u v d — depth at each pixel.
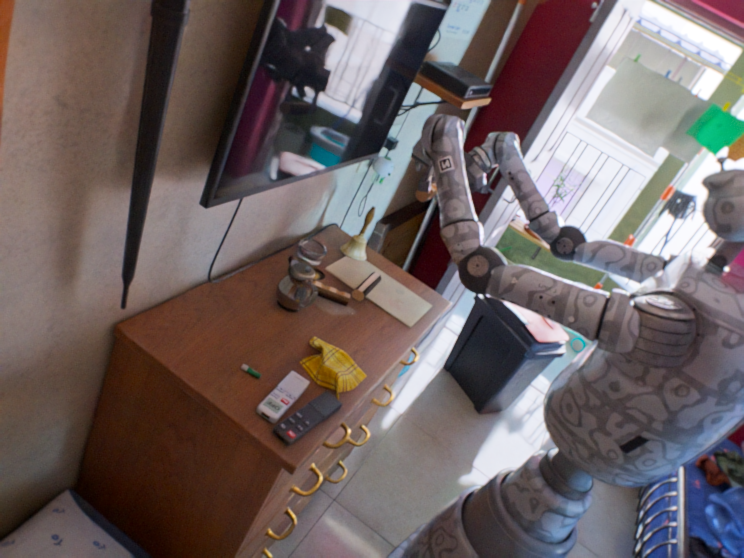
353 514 2.038
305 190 1.586
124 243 1.047
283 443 1.089
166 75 0.809
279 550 1.813
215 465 1.164
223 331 1.264
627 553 2.456
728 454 2.440
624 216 3.810
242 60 1.029
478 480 2.435
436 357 3.031
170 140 0.990
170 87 0.830
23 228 0.827
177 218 1.144
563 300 1.017
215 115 1.056
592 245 1.430
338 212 1.909
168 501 1.268
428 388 2.793
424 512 2.178
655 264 1.374
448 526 1.499
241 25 0.972
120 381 1.209
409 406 2.629
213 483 1.184
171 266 1.229
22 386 1.032
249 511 1.164
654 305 0.957
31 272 0.891
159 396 1.171
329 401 1.203
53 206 0.852
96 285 1.048
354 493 2.112
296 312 1.428
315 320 1.436
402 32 1.322
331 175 1.679
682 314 0.941
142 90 0.869
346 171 1.759
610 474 1.184
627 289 3.888
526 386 2.802
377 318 1.559
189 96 0.966
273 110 1.054
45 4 0.661
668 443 1.087
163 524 1.303
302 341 1.350
